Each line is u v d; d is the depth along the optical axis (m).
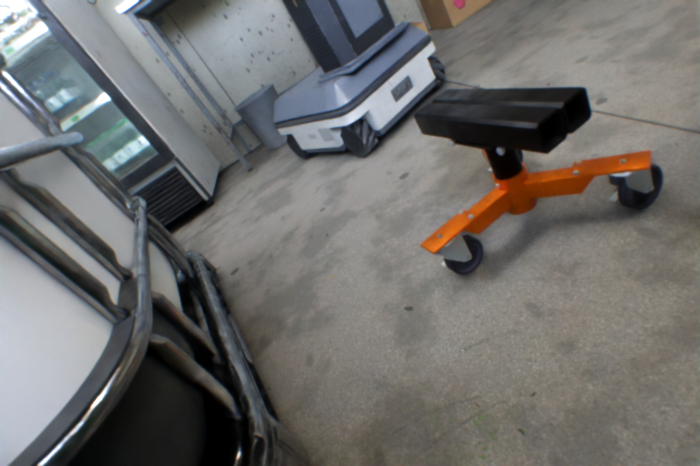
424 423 0.540
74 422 0.335
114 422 0.393
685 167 0.632
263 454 0.500
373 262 0.887
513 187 0.665
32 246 0.396
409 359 0.634
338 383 0.675
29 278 0.385
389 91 1.333
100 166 1.008
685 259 0.521
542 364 0.516
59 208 0.519
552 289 0.593
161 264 0.877
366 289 0.827
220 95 2.295
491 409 0.507
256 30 2.195
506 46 1.480
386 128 1.359
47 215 0.516
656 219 0.589
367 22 1.254
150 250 0.882
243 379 0.617
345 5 1.202
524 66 1.257
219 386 0.535
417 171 1.103
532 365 0.522
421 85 1.407
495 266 0.687
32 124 0.815
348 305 0.819
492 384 0.531
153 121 1.777
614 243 0.596
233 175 2.225
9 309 0.352
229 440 0.529
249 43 2.215
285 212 1.392
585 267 0.591
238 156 2.047
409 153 1.220
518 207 0.688
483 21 1.906
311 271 0.998
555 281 0.600
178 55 2.126
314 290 0.927
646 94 0.825
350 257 0.952
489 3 2.109
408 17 2.337
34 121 0.815
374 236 0.966
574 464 0.419
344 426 0.604
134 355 0.394
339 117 1.292
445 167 1.038
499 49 1.495
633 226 0.601
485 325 0.607
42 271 0.408
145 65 2.152
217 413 0.621
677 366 0.436
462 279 0.705
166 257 0.990
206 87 2.262
